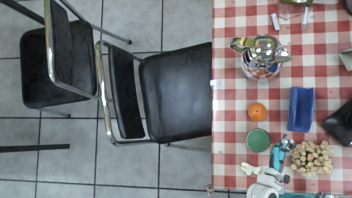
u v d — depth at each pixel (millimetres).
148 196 1876
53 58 1171
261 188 805
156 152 1893
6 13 2238
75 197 1977
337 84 1015
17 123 2124
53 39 1227
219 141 1078
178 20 1951
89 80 1536
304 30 1055
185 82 1428
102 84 1101
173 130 1418
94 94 1534
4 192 2091
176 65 1446
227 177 1060
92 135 1996
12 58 2187
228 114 1081
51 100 1571
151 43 1974
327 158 955
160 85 1452
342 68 1016
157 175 1877
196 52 1433
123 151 1940
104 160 1961
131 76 1277
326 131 1008
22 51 1639
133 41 2002
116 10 2051
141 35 1994
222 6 1125
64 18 1357
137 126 1223
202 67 1418
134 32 2007
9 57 2194
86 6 2103
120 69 1199
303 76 1040
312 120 1020
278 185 815
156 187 1871
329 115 1006
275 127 1043
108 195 1931
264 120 1053
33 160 2069
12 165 2099
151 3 2002
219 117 1086
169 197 1848
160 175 1873
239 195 1764
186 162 1848
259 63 890
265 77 963
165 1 1983
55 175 2023
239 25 1105
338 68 1019
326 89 1021
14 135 2120
